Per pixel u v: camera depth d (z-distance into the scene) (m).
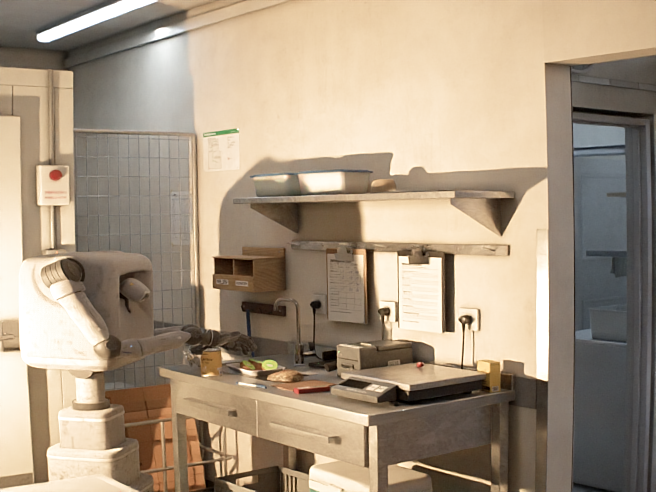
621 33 2.844
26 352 3.362
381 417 2.877
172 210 4.890
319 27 3.945
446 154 3.427
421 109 3.514
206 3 4.578
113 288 3.319
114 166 5.367
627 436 4.395
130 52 5.193
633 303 4.359
